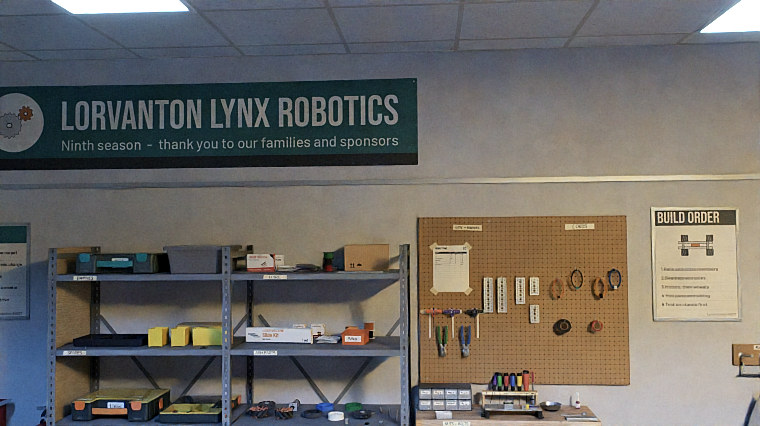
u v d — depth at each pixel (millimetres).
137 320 4149
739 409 3905
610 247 3956
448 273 4010
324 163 4096
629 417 3943
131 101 4186
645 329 3952
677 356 3936
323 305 4078
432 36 3774
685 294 3937
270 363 4088
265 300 4102
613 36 3813
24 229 4206
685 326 3938
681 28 3682
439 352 4001
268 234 4113
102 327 4162
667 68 3990
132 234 4168
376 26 3585
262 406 3806
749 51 3963
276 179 4120
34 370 4181
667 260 3950
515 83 4045
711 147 3960
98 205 4187
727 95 3963
